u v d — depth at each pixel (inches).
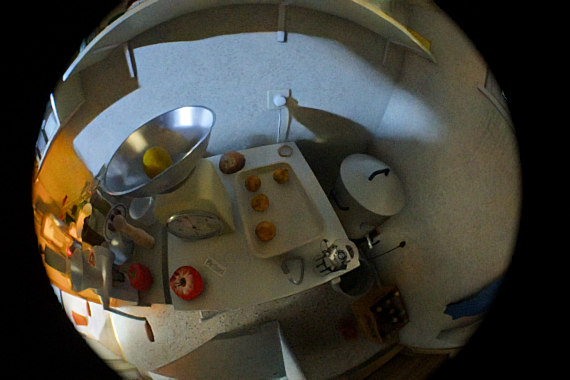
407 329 19.69
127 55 6.24
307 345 27.67
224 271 13.52
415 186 24.11
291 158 23.69
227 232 15.39
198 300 11.27
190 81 14.21
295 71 17.34
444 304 11.19
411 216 26.02
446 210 16.39
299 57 15.59
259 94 19.12
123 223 9.54
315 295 38.15
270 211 17.92
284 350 14.60
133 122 14.28
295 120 24.51
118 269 10.44
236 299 11.86
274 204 18.51
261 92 18.94
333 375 18.25
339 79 19.41
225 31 10.34
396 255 31.00
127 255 12.14
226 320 32.21
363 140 33.33
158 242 14.51
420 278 21.54
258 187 18.86
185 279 11.02
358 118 27.23
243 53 13.58
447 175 15.58
